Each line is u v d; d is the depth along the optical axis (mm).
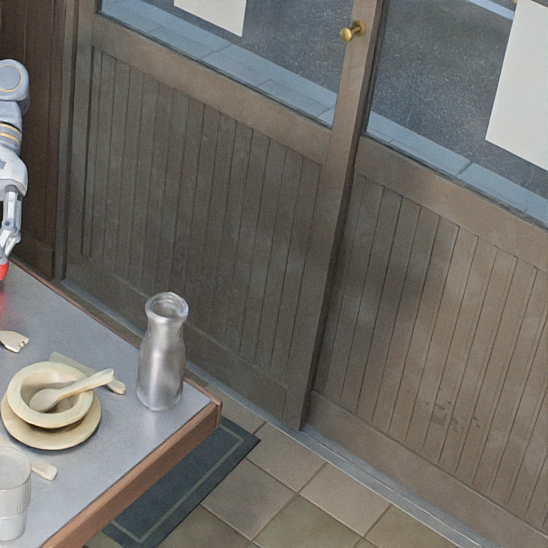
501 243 2315
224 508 2594
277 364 2801
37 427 1368
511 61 2171
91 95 2865
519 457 2494
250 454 2751
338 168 2451
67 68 2844
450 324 2485
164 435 1403
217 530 2535
